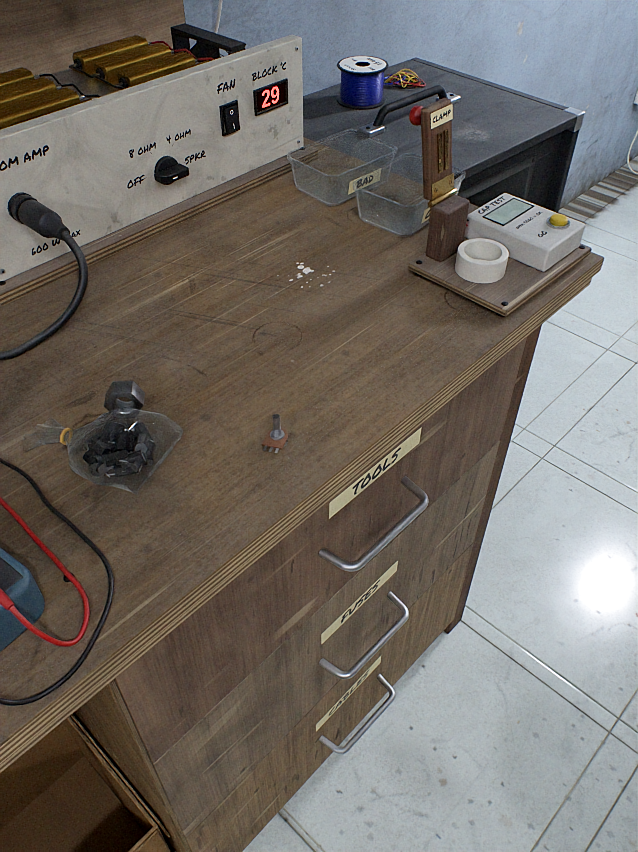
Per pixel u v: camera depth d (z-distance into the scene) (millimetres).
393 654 1153
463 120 1263
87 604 500
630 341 2061
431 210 762
